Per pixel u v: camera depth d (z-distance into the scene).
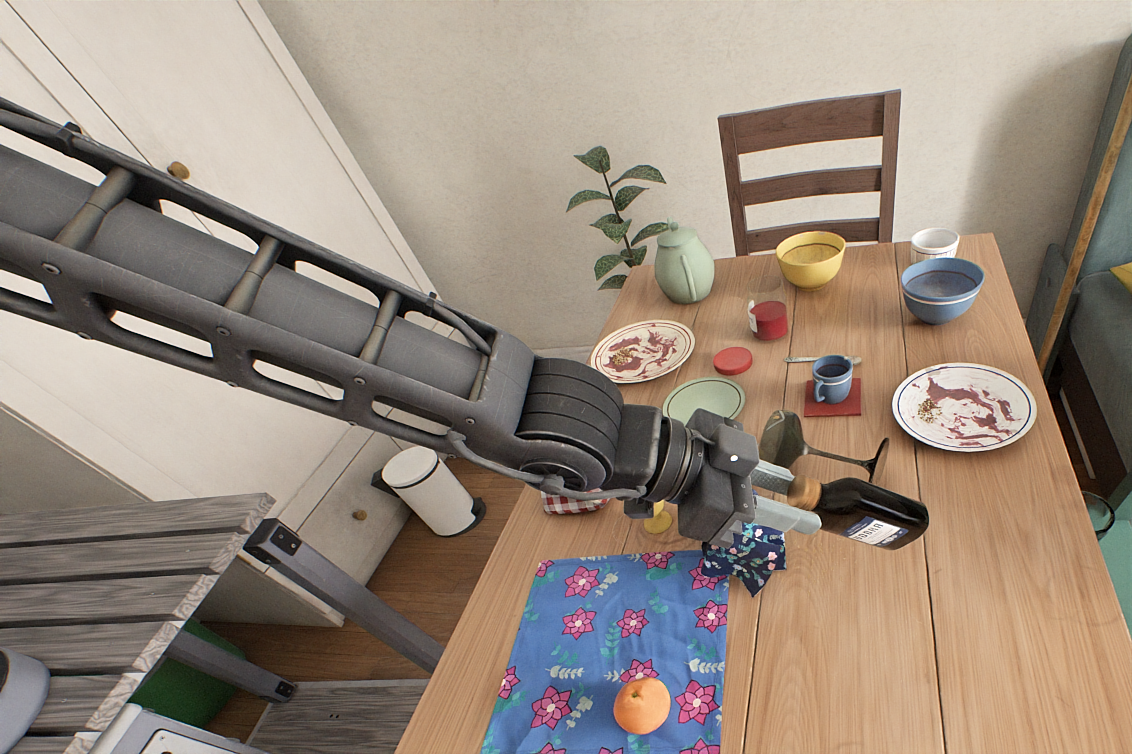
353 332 0.308
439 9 1.455
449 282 2.104
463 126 1.670
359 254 1.734
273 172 1.473
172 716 1.465
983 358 0.878
